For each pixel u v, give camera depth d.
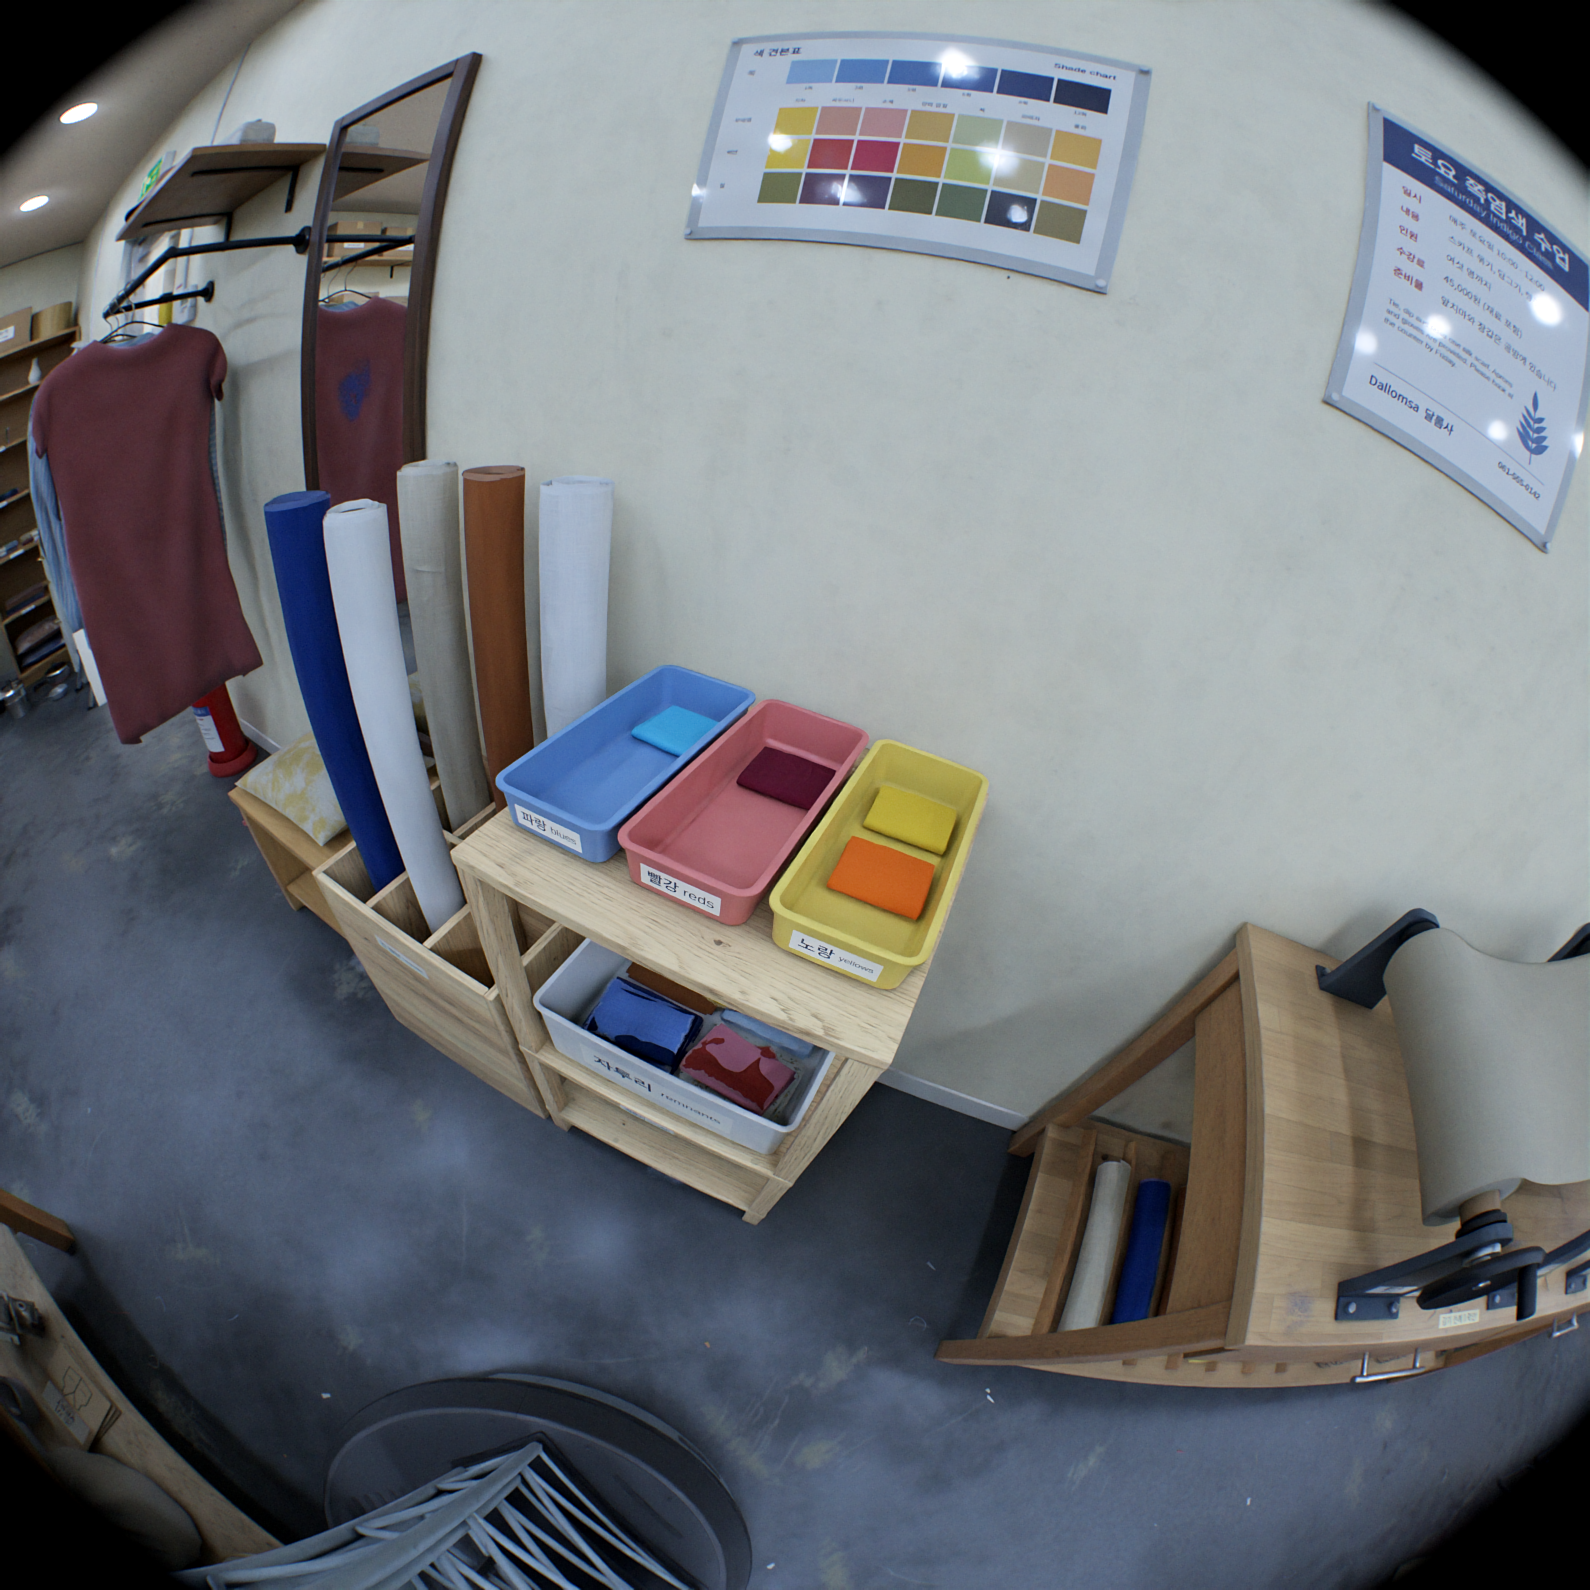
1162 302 0.387
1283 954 0.665
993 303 0.455
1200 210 0.304
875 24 0.251
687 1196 1.019
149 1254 0.537
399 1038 1.147
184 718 1.808
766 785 0.684
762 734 0.766
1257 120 0.192
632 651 0.882
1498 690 0.406
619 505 0.750
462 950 0.884
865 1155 1.140
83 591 0.709
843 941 0.480
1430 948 0.452
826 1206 1.041
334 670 0.661
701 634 0.820
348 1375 0.547
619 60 0.333
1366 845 0.585
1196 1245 0.460
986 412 0.529
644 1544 0.313
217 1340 0.474
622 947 0.514
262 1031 1.048
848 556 0.681
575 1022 0.879
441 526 0.718
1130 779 0.692
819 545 0.686
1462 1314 0.211
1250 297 0.342
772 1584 0.358
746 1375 0.742
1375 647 0.473
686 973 0.500
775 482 0.659
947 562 0.640
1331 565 0.457
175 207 0.382
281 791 0.999
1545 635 0.339
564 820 0.537
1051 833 0.780
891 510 0.630
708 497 0.700
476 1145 1.009
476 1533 0.160
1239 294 0.345
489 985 0.992
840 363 0.550
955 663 0.705
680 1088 0.713
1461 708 0.444
